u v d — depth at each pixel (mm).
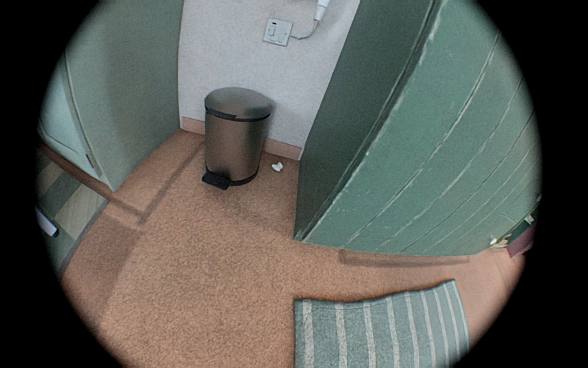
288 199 614
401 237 353
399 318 341
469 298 394
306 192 480
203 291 317
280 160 774
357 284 426
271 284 379
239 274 377
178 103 660
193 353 201
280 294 365
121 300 213
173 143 656
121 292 226
